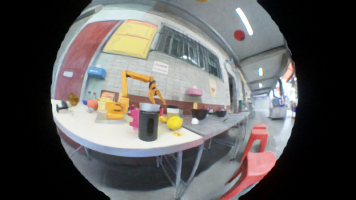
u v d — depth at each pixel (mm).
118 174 257
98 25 370
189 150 876
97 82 483
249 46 1522
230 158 571
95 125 132
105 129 142
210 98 1228
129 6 654
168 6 995
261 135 346
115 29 558
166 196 157
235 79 2347
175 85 916
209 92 1233
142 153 114
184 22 1336
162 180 359
